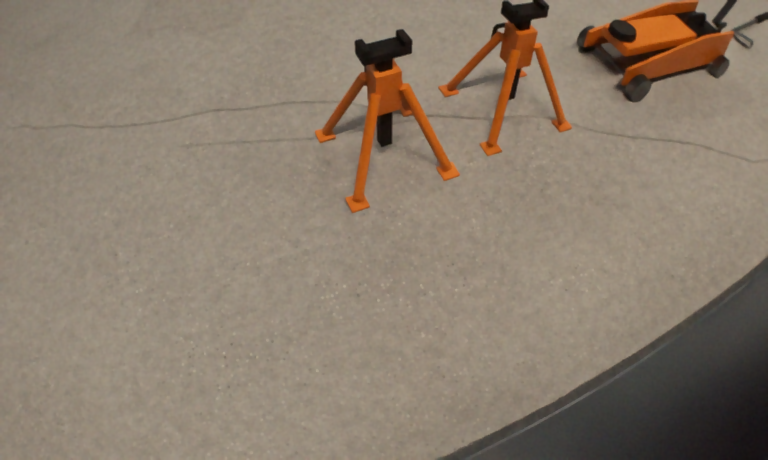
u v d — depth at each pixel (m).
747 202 0.876
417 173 0.900
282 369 0.704
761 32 1.280
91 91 1.051
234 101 1.007
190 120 0.980
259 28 1.154
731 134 0.985
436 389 0.690
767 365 0.496
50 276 0.775
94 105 1.022
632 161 0.926
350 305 0.762
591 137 0.957
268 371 0.702
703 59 1.058
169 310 0.750
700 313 0.744
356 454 0.638
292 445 0.643
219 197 0.871
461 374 0.702
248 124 0.969
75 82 1.077
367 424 0.662
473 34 1.135
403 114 0.975
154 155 0.929
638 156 0.934
